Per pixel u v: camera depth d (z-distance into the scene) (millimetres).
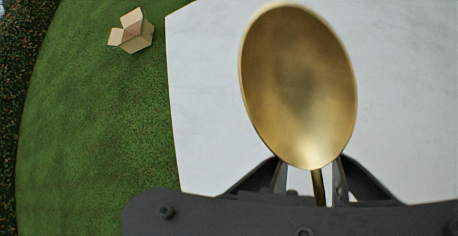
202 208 53
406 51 266
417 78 251
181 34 465
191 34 452
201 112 382
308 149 104
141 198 61
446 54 232
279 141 104
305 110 102
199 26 450
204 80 400
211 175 342
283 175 102
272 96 100
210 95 385
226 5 438
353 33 312
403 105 253
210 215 50
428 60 246
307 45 83
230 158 338
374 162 253
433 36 247
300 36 81
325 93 93
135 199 61
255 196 56
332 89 89
